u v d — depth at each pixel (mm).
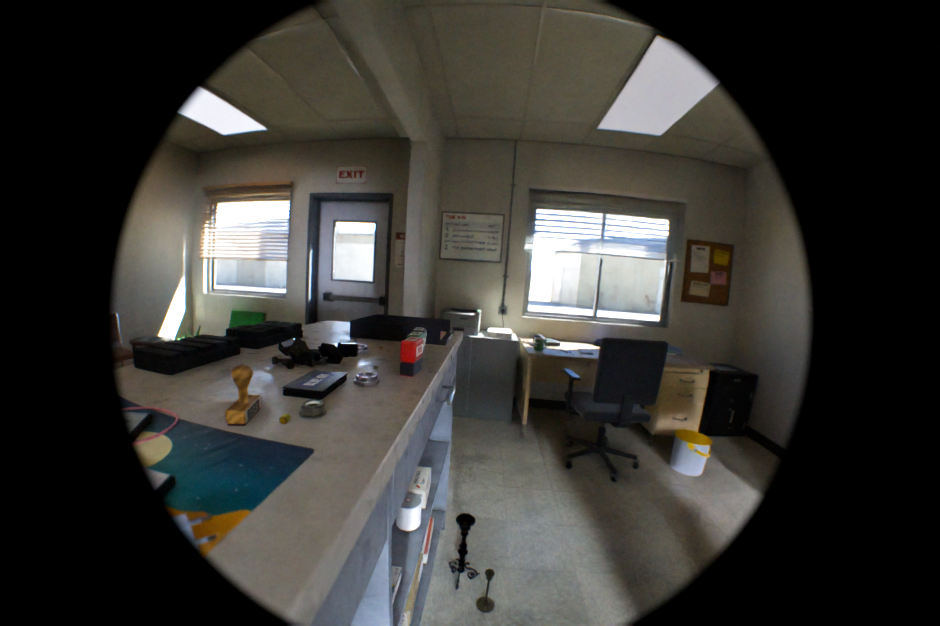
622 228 2873
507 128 2684
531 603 1063
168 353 527
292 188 3170
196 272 3398
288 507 251
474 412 2810
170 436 322
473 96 2217
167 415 370
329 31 1514
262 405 454
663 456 2241
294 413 441
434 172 2597
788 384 2111
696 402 2291
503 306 3070
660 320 3019
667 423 2332
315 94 2216
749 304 2705
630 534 1439
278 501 256
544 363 3065
